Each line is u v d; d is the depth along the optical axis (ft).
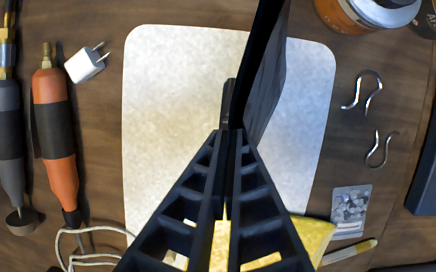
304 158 0.838
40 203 0.975
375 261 0.971
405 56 0.731
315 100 0.783
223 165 0.215
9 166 0.802
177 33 0.749
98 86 0.819
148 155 0.864
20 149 0.836
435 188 0.755
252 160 0.230
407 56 0.731
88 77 0.771
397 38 0.717
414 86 0.757
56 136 0.759
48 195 0.958
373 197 0.881
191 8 0.737
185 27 0.743
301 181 0.861
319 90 0.773
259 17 0.343
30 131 0.809
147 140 0.849
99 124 0.856
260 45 0.427
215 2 0.729
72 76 0.729
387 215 0.901
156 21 0.753
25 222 0.888
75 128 0.865
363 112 0.796
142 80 0.794
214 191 0.185
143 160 0.870
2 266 1.158
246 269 0.951
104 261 0.975
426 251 0.954
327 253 0.960
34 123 0.819
